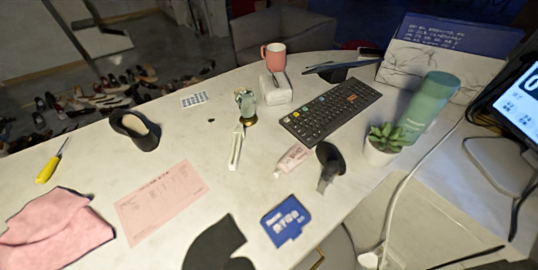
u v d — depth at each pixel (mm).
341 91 719
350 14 3885
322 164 528
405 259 669
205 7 2968
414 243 608
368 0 4466
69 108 2140
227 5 4476
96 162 561
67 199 473
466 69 611
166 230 434
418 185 506
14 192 505
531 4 997
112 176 529
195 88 793
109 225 444
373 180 503
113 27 3730
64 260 398
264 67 889
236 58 2057
